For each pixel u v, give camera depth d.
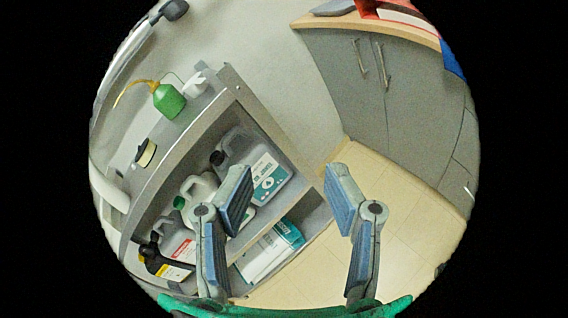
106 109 0.382
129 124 0.484
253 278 0.830
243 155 0.552
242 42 0.602
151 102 0.511
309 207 1.069
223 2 0.468
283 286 0.942
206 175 0.593
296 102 0.883
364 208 0.078
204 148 0.722
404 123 0.644
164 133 0.424
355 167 1.170
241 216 0.102
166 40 0.434
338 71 0.739
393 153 0.891
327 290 0.820
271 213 0.672
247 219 0.674
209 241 0.066
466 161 0.399
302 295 0.860
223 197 0.089
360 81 0.679
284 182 0.694
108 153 0.450
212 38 0.532
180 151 0.357
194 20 0.453
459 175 0.481
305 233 0.990
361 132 1.021
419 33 0.273
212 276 0.051
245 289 0.927
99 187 0.253
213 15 0.482
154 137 0.469
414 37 0.292
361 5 0.390
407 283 0.604
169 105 0.410
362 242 0.063
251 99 0.398
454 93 0.311
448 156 0.506
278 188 0.690
